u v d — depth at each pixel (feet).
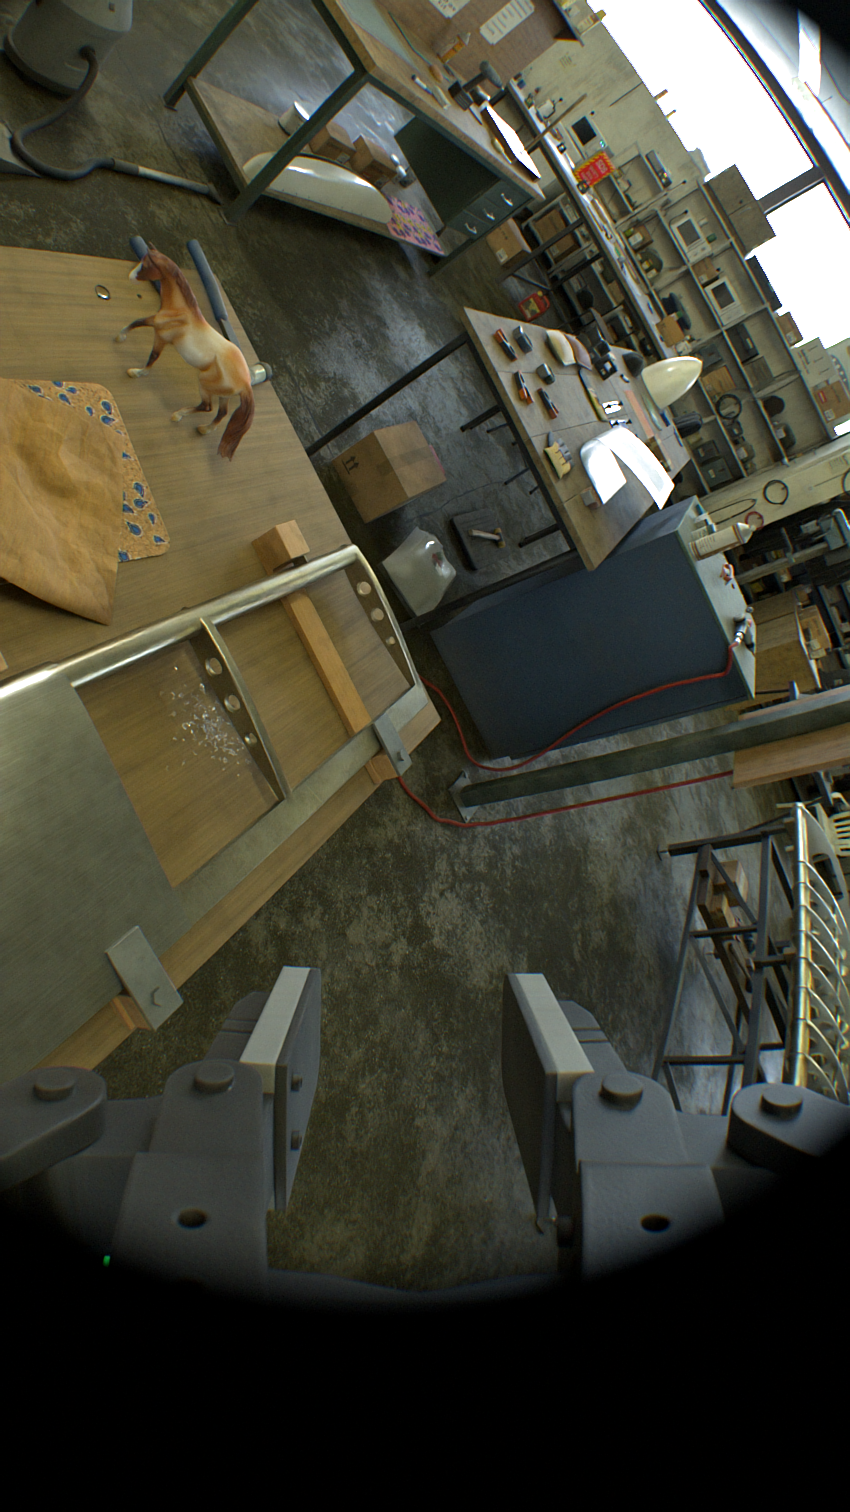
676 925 10.799
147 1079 3.769
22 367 2.071
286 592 2.456
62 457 2.020
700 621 6.379
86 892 1.503
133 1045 3.800
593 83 21.748
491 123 10.229
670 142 21.122
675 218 21.878
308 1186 4.213
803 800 23.602
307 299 8.981
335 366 8.870
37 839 1.447
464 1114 5.599
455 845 7.005
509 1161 5.766
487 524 10.528
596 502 6.441
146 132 7.535
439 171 10.958
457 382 12.129
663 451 10.317
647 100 21.024
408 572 7.697
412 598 7.759
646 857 10.796
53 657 1.814
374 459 7.596
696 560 6.408
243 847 1.917
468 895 6.855
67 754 1.576
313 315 8.939
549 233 23.215
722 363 22.555
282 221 9.308
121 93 7.436
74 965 1.426
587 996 7.878
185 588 2.268
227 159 7.881
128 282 2.607
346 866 5.730
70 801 1.541
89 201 6.319
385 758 2.568
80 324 2.329
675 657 6.617
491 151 9.389
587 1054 0.285
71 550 1.958
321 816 2.353
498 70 10.887
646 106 21.112
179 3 9.650
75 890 1.482
